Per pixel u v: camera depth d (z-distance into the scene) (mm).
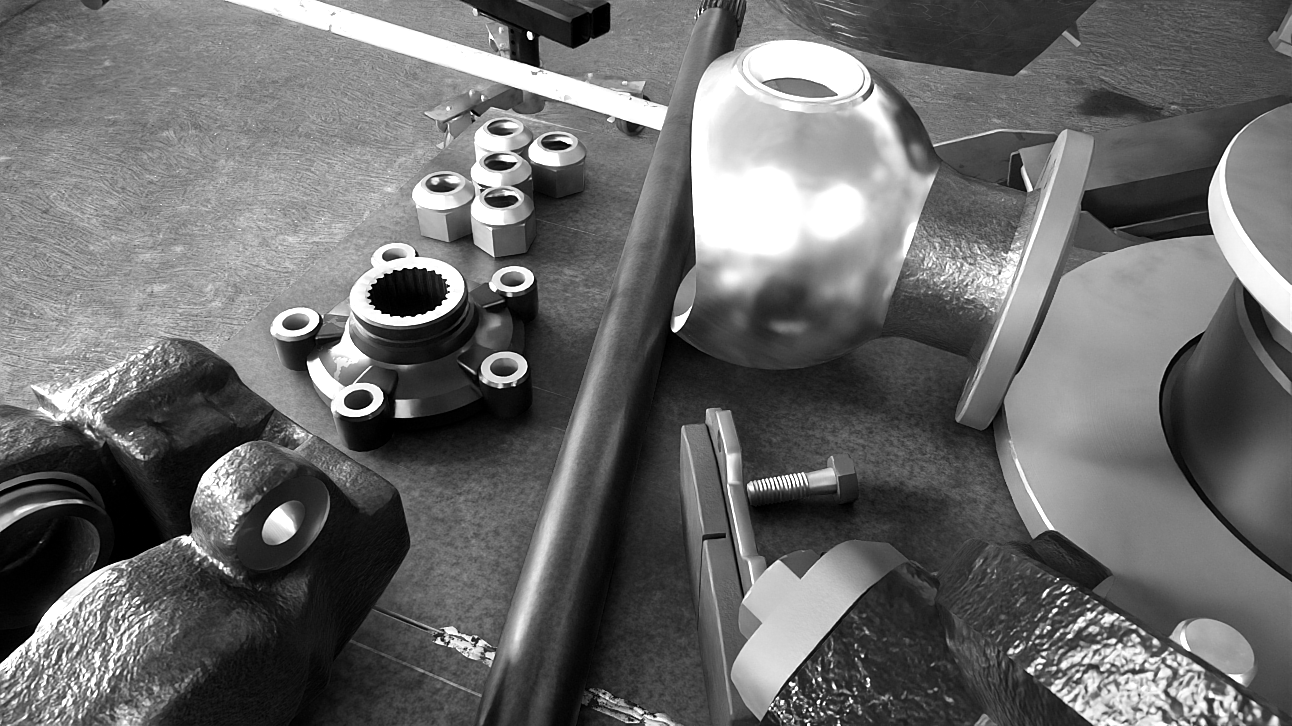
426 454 385
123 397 300
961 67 809
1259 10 2059
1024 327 327
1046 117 1716
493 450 387
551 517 329
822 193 339
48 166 1521
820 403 411
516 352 410
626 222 503
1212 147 1175
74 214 1432
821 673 156
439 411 386
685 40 1903
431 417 386
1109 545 344
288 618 259
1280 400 327
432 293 417
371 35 1178
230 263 1359
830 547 357
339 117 1655
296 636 259
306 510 265
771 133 341
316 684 282
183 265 1353
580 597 307
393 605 335
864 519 367
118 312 1278
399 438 390
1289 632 321
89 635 235
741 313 359
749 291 352
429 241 486
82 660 232
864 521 366
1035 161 1256
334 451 305
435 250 481
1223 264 465
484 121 573
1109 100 1765
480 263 474
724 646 268
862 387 418
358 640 325
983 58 793
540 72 1203
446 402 387
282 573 266
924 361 431
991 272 350
